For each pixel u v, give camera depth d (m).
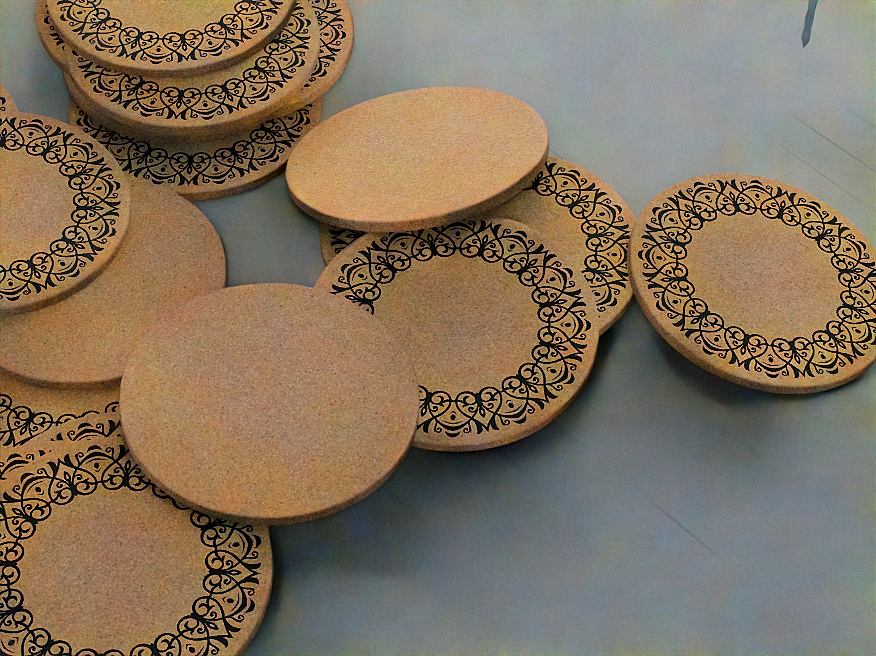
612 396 0.711
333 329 0.693
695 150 0.789
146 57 0.781
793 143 0.793
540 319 0.703
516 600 0.657
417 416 0.671
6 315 0.716
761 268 0.732
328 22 0.815
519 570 0.664
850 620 0.654
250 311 0.696
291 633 0.648
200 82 0.779
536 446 0.697
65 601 0.627
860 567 0.667
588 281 0.722
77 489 0.652
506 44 0.827
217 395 0.672
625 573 0.664
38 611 0.625
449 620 0.652
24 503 0.648
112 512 0.647
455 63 0.819
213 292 0.701
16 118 0.773
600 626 0.651
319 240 0.756
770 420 0.705
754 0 0.847
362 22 0.834
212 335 0.688
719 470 0.691
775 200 0.755
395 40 0.828
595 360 0.721
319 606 0.654
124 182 0.756
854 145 0.792
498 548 0.670
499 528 0.675
